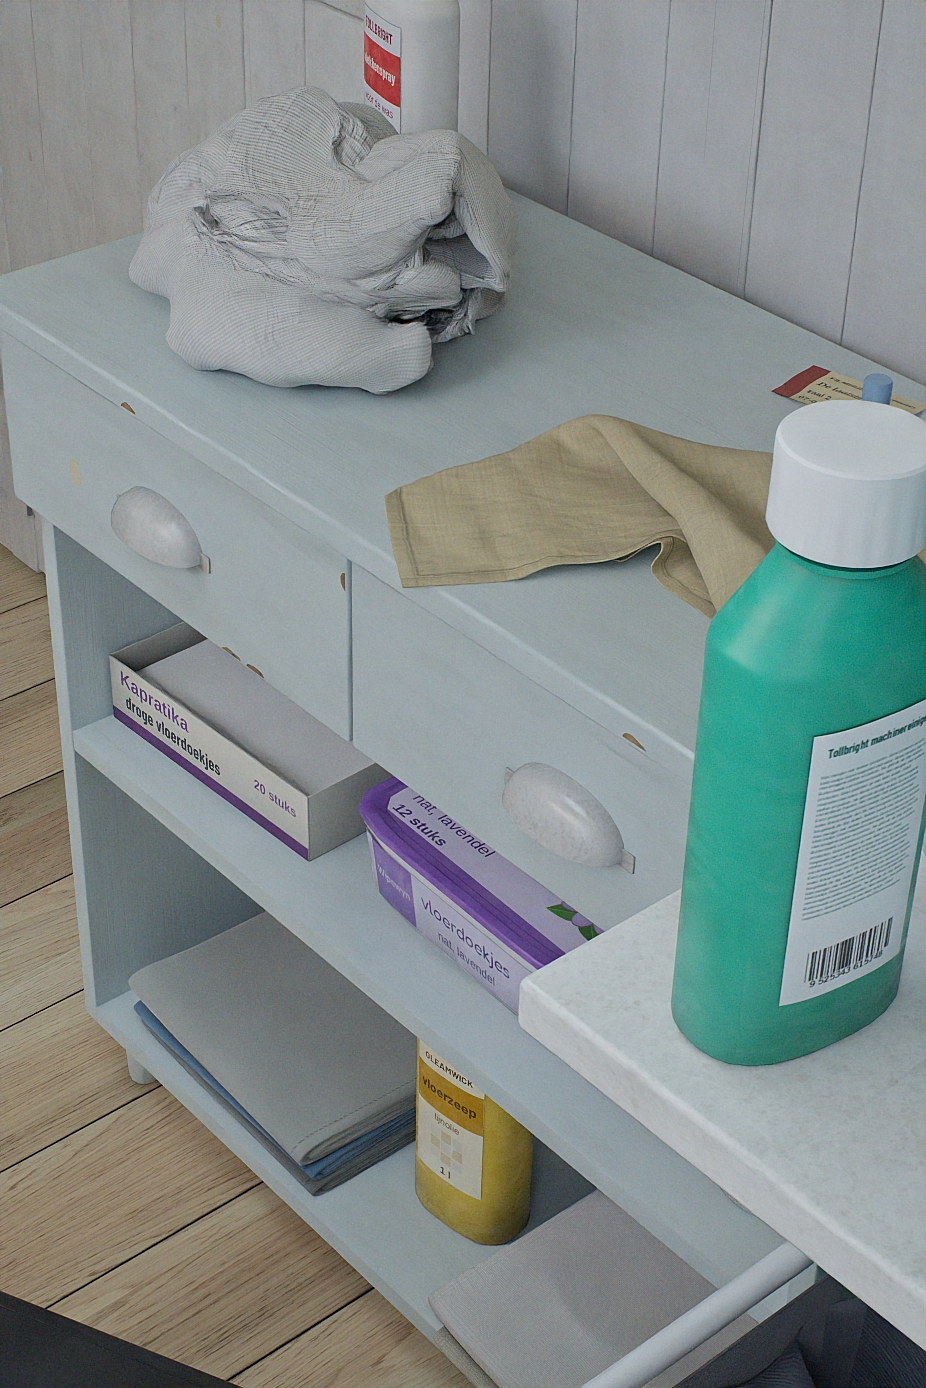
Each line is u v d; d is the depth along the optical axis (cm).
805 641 54.7
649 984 64.3
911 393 149.5
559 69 172.6
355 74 189.2
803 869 57.9
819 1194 58.2
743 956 59.5
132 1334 179.6
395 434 143.6
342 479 138.9
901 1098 61.0
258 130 148.5
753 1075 61.5
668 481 132.8
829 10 151.1
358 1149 180.5
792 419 54.6
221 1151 195.4
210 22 202.2
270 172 147.6
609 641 125.4
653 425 145.2
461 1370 165.6
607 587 129.8
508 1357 163.8
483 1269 170.2
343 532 134.5
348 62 189.4
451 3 162.1
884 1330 104.0
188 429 143.8
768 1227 140.8
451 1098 169.6
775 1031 61.0
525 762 130.8
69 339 153.1
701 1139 60.4
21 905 220.7
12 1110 198.8
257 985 191.8
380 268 141.2
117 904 192.7
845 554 53.7
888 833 58.8
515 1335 165.3
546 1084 150.3
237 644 151.2
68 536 171.5
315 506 136.3
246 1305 182.2
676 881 124.0
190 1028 187.1
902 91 148.9
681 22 161.5
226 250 147.2
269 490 139.0
